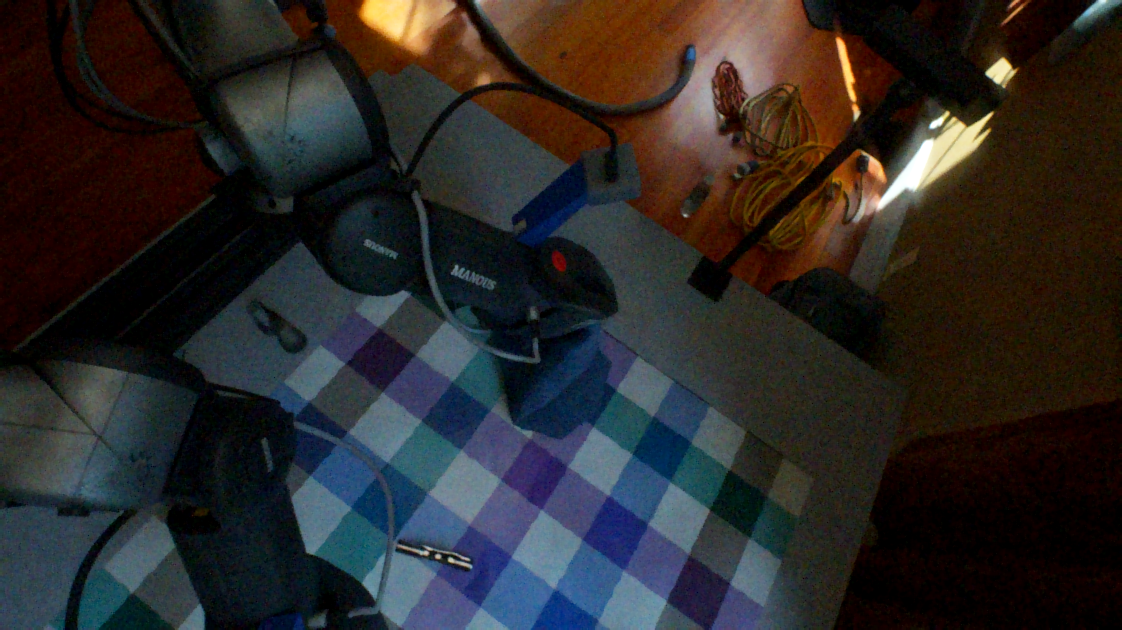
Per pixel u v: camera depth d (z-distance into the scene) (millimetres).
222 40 223
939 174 1798
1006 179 1376
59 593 503
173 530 273
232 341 633
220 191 662
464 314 701
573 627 574
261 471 277
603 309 423
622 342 730
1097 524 572
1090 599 512
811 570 649
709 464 680
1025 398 877
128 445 206
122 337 574
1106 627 507
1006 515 661
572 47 2146
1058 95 1399
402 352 666
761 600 623
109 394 204
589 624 578
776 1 2559
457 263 324
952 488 706
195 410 256
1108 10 1394
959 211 1502
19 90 1606
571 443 658
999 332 1037
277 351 638
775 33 2447
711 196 1951
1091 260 933
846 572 656
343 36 1942
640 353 728
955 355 1116
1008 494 637
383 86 839
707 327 766
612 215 817
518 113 1943
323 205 266
